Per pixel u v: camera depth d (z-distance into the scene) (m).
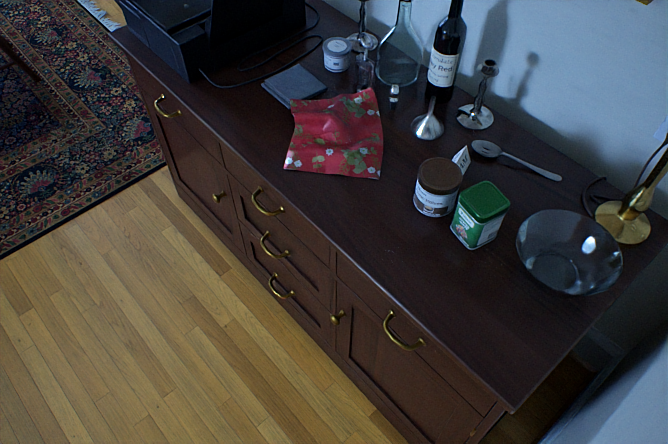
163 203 2.214
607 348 1.680
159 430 1.682
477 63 1.460
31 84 2.645
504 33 1.340
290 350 1.836
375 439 1.665
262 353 1.830
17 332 1.878
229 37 1.470
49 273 2.018
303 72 1.477
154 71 1.499
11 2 3.062
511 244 1.156
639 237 1.138
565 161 1.298
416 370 1.294
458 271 1.116
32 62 2.745
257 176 1.292
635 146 1.238
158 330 1.881
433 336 1.034
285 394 1.747
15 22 2.948
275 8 1.501
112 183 2.270
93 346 1.846
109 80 2.664
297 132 1.355
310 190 1.245
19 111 2.532
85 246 2.089
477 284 1.098
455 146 1.328
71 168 2.320
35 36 2.874
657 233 1.172
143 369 1.798
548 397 1.741
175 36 1.382
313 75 1.489
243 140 1.341
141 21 1.482
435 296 1.082
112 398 1.741
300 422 1.696
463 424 1.234
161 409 1.720
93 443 1.660
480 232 1.098
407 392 1.433
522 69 1.358
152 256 2.061
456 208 1.128
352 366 1.669
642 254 1.141
